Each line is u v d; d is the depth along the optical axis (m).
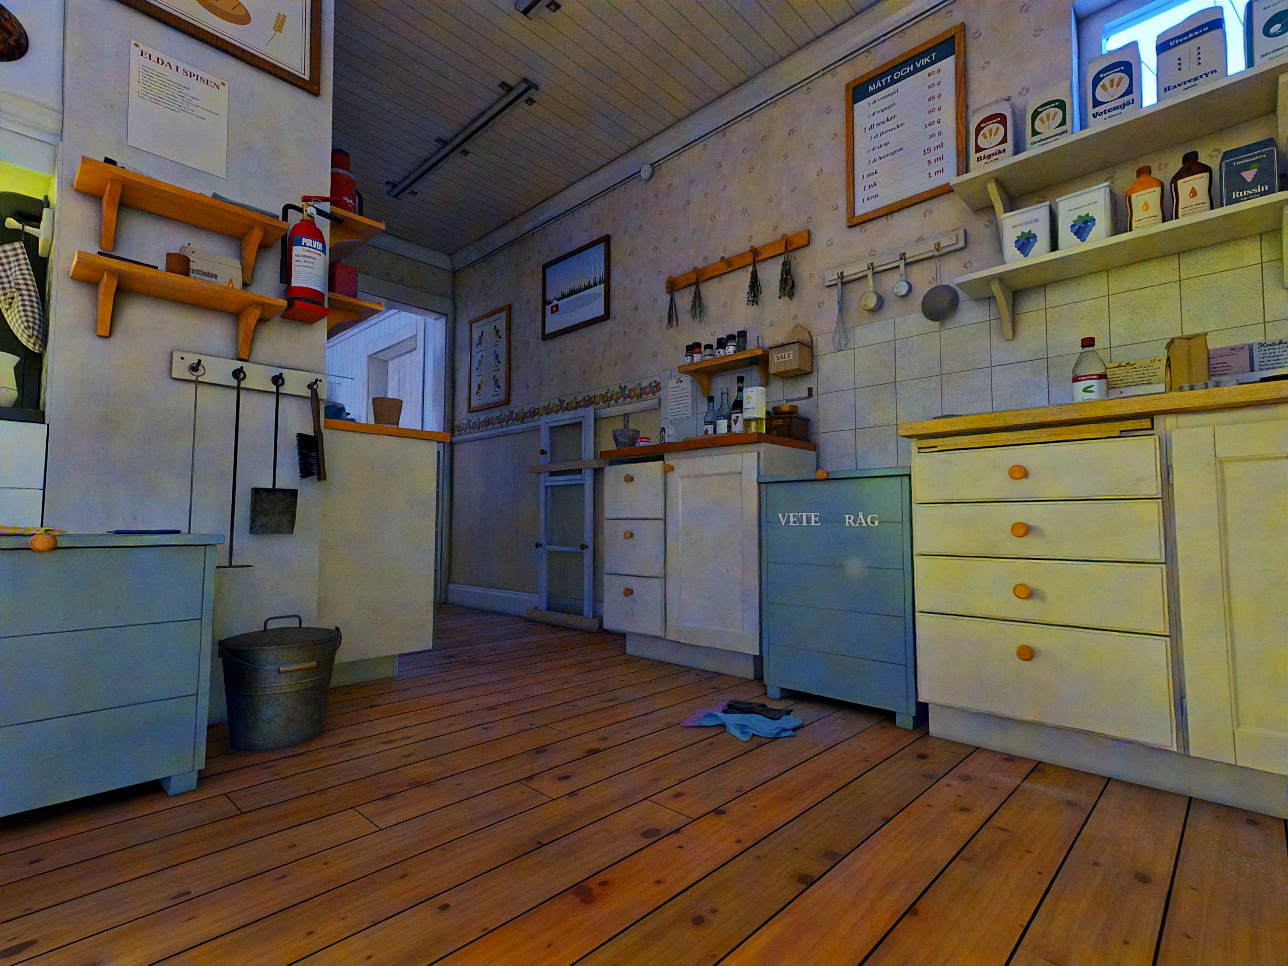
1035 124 1.836
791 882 0.954
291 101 1.930
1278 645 1.146
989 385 2.014
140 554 1.242
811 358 2.447
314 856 1.031
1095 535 1.328
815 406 2.435
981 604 1.470
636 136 3.047
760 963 0.780
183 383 1.701
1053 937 0.838
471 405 4.205
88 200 1.583
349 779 1.337
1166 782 1.305
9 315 1.550
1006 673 1.429
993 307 2.018
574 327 3.471
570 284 3.526
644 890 0.931
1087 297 1.848
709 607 2.259
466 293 4.341
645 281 3.129
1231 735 1.177
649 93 2.749
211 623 1.320
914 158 2.214
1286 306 1.571
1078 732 1.350
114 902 0.917
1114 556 1.304
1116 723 1.291
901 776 1.357
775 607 1.959
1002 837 1.099
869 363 2.293
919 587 1.568
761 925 0.854
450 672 2.297
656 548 2.443
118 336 1.610
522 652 2.655
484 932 0.838
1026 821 1.159
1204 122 1.643
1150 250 1.698
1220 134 1.678
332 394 5.983
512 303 3.942
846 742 1.565
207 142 1.767
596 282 3.371
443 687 2.085
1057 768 1.414
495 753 1.483
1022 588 1.384
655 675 2.250
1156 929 0.860
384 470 2.132
